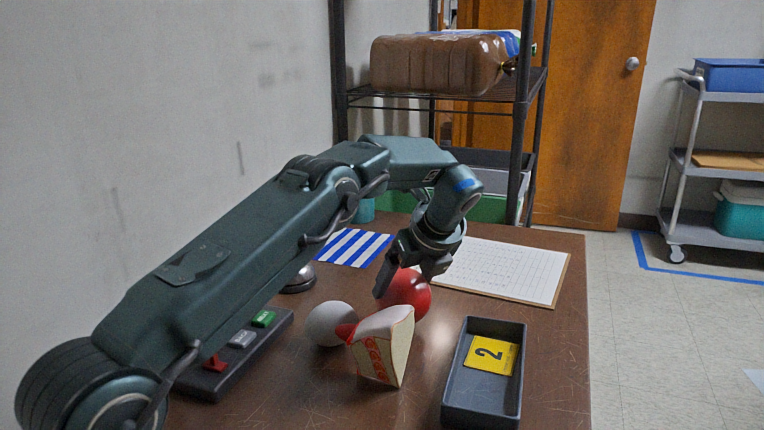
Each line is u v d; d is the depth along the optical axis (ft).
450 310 2.682
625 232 9.965
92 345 1.062
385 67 3.851
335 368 2.240
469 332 2.469
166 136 2.327
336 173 1.368
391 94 3.903
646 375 5.965
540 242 3.485
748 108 8.749
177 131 2.391
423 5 5.928
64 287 1.918
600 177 9.618
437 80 3.727
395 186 1.712
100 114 1.979
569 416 1.956
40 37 1.721
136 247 2.235
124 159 2.116
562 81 9.208
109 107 2.015
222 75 2.653
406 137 1.787
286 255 1.259
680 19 8.613
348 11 4.015
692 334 6.731
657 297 7.635
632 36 8.623
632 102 8.990
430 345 2.395
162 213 2.362
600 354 6.351
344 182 1.377
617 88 8.981
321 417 1.961
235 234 1.249
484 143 10.042
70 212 1.905
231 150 2.805
